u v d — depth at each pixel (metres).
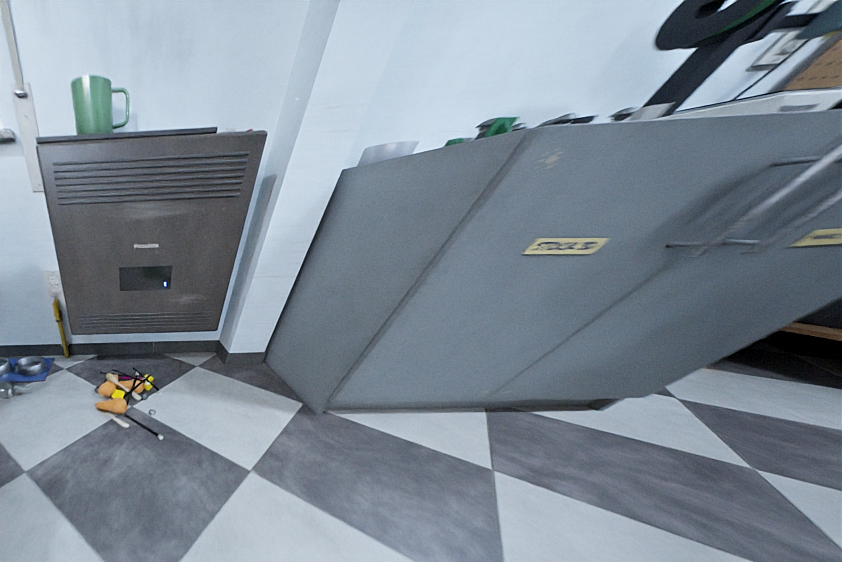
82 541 0.547
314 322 0.852
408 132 0.743
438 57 0.651
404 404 0.850
